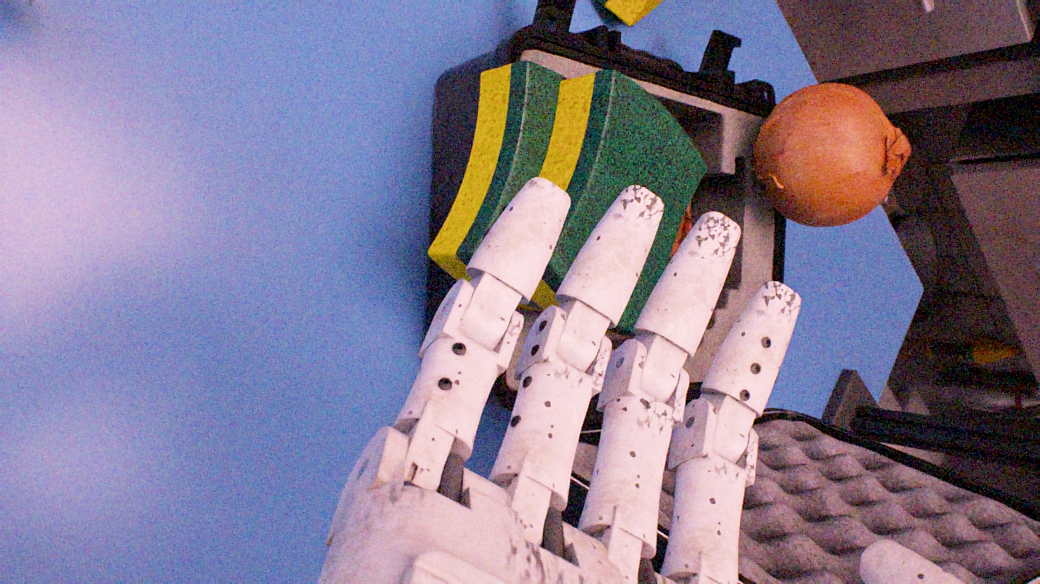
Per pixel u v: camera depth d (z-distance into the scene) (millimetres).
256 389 330
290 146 336
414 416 131
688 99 401
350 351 356
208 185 315
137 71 297
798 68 575
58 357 284
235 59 320
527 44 331
